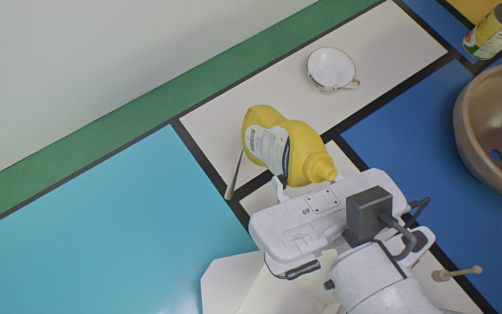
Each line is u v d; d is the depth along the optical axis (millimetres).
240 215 758
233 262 653
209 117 841
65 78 667
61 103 716
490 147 827
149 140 815
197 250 729
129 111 842
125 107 845
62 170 783
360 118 854
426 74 906
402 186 794
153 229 742
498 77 789
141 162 795
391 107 868
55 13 545
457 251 745
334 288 470
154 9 656
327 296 667
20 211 746
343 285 454
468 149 708
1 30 516
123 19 633
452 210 777
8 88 608
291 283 711
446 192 792
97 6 579
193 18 740
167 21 702
